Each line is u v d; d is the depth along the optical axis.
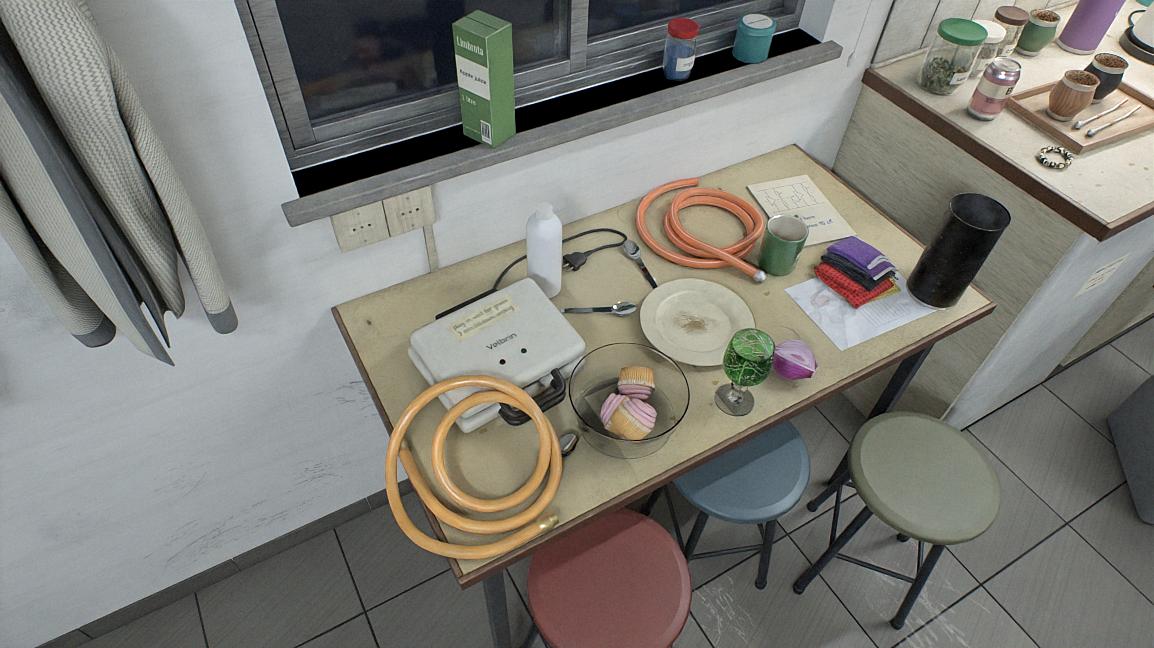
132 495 1.396
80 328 0.999
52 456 1.236
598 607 1.260
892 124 1.648
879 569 1.603
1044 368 2.028
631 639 1.226
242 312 1.230
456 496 1.052
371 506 1.849
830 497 1.931
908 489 1.429
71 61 0.721
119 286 0.897
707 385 1.231
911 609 1.743
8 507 1.263
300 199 1.133
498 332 1.170
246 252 1.153
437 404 1.188
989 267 1.561
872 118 1.691
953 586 1.783
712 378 1.241
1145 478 1.904
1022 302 1.522
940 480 1.444
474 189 1.304
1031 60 1.689
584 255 1.411
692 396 1.215
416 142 1.239
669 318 1.321
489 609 1.271
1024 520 1.905
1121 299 1.893
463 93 1.191
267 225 1.139
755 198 1.558
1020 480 1.985
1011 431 2.088
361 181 1.166
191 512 1.519
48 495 1.290
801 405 1.209
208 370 1.280
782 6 1.541
